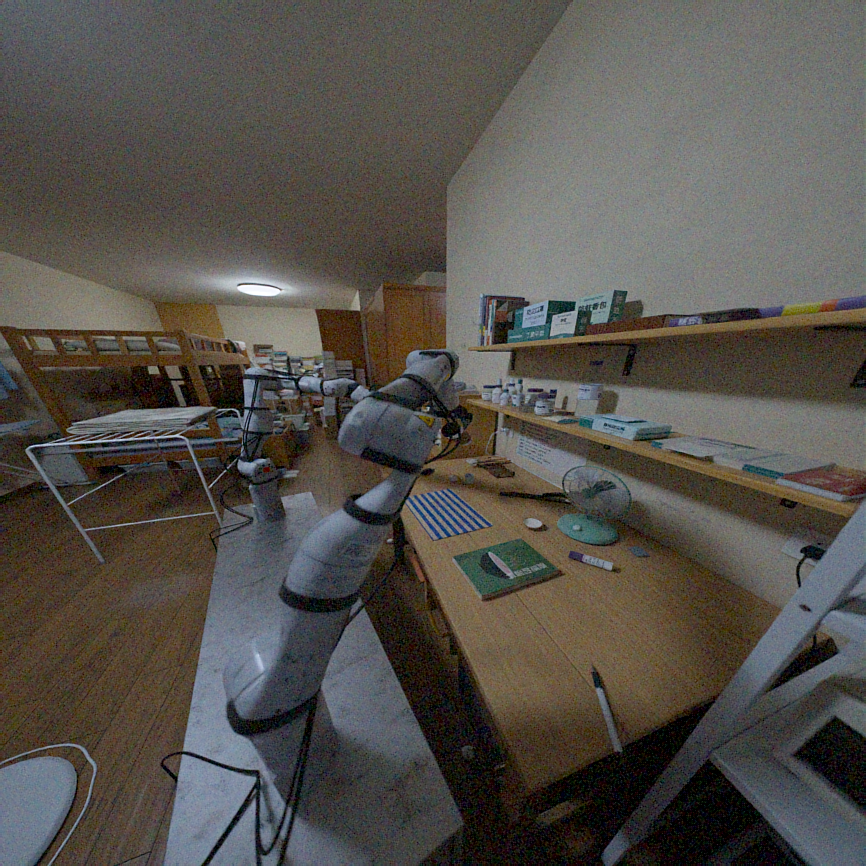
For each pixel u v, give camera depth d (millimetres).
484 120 1253
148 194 1787
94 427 1573
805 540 557
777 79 510
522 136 1097
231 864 364
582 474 818
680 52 627
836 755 367
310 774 411
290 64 1011
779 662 313
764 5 511
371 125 1275
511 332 1064
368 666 598
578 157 892
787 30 492
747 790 361
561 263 1015
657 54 666
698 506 729
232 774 443
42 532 1956
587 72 826
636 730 411
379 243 2559
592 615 595
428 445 334
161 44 944
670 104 658
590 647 529
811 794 355
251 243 2539
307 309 5715
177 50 963
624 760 374
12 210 1963
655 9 657
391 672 587
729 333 487
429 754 464
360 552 327
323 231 2315
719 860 430
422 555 782
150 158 1472
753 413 606
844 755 367
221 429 3362
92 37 922
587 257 916
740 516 652
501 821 560
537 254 1117
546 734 407
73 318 3323
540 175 1044
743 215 575
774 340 561
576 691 459
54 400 2524
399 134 1327
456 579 696
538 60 976
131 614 1315
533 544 825
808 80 480
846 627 266
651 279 751
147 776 800
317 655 333
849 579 259
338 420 4467
